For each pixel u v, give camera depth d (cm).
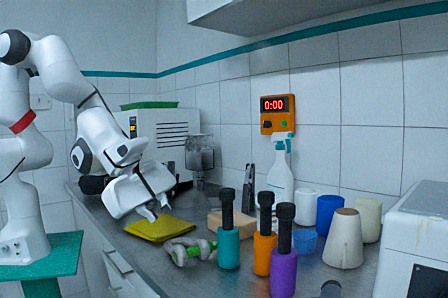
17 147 71.7
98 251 108.2
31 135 75.1
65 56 66.5
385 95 71.3
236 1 72.8
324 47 84.6
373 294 39.4
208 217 78.5
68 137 142.3
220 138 130.3
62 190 141.4
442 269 31.0
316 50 87.1
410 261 34.6
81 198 110.9
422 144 64.5
